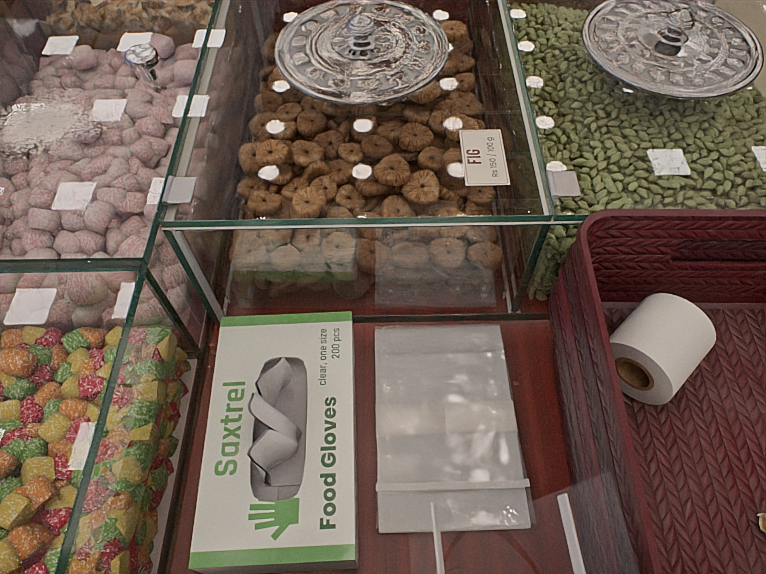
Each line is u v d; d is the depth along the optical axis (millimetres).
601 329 344
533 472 465
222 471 418
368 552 433
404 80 492
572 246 409
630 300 464
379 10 550
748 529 371
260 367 465
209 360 524
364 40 513
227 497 408
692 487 386
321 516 400
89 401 437
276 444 398
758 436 405
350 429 435
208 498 408
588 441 363
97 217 515
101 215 517
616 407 317
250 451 381
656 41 515
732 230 404
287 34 534
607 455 329
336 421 439
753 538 368
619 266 434
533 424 487
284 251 513
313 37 527
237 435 433
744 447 401
